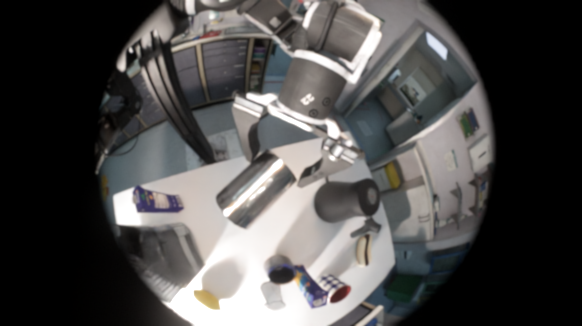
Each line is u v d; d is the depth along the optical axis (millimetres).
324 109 94
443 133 473
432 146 627
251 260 203
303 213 309
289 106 93
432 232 386
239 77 1007
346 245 294
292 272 180
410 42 436
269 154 162
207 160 462
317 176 147
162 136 776
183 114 201
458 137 291
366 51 54
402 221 807
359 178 434
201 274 117
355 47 56
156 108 589
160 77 83
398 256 748
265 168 150
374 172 1232
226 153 578
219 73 833
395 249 801
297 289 182
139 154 519
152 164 613
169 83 111
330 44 64
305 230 287
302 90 82
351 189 232
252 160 170
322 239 287
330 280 187
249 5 68
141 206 53
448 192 405
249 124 131
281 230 269
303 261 239
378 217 383
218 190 259
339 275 231
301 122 104
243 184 138
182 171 782
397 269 784
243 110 123
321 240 285
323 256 260
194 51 469
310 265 237
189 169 472
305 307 136
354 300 156
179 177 223
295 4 50
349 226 330
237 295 118
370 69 1034
